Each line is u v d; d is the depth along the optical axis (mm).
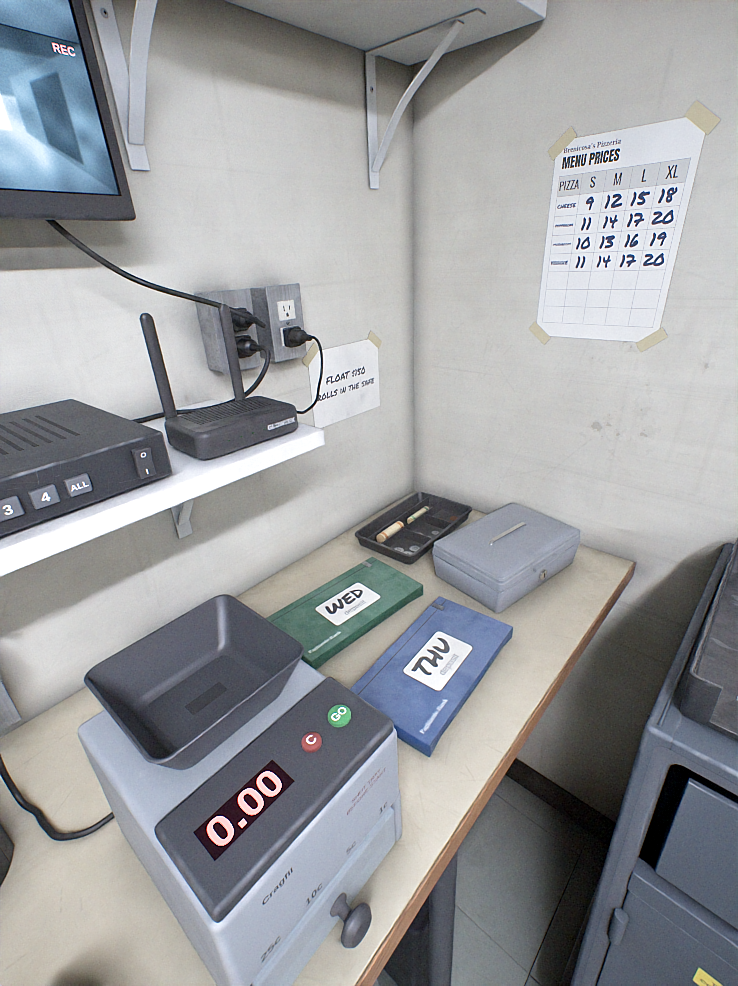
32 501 409
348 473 1088
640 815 591
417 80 790
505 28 766
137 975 454
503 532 927
